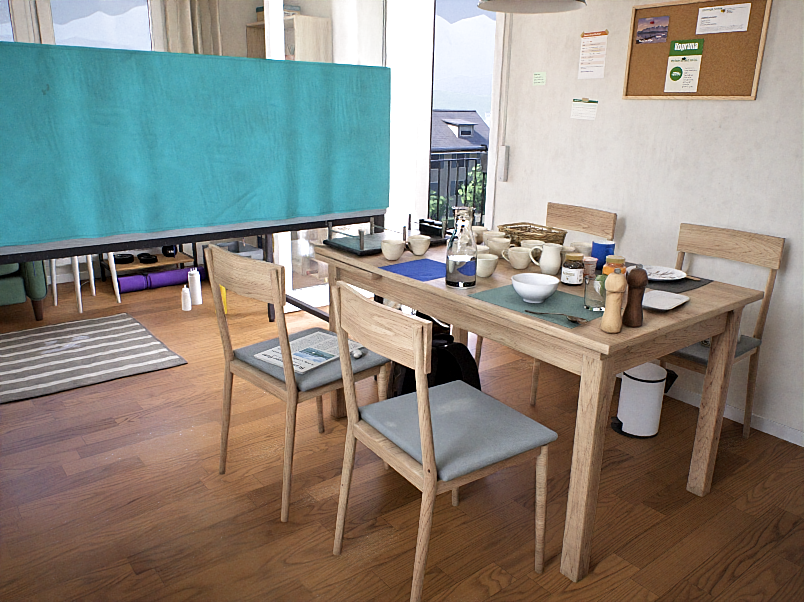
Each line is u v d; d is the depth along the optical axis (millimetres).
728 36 2597
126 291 4517
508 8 2244
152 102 2188
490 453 1638
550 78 3320
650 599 1794
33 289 3822
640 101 2953
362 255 2455
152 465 2403
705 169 2770
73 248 2166
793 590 1839
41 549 1943
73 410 2815
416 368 1436
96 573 1849
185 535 2019
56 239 2106
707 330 2027
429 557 1943
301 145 2582
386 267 2286
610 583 1851
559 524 2110
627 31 2946
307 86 2532
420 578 1596
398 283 2261
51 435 2602
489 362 3440
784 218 2556
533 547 1997
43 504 2158
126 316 4026
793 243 2546
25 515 2100
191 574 1853
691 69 2733
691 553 1984
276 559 1921
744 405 2807
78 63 2019
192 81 2252
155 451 2499
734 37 2580
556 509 2189
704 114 2735
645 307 1865
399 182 4512
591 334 1651
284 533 2038
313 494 2245
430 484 1540
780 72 2482
